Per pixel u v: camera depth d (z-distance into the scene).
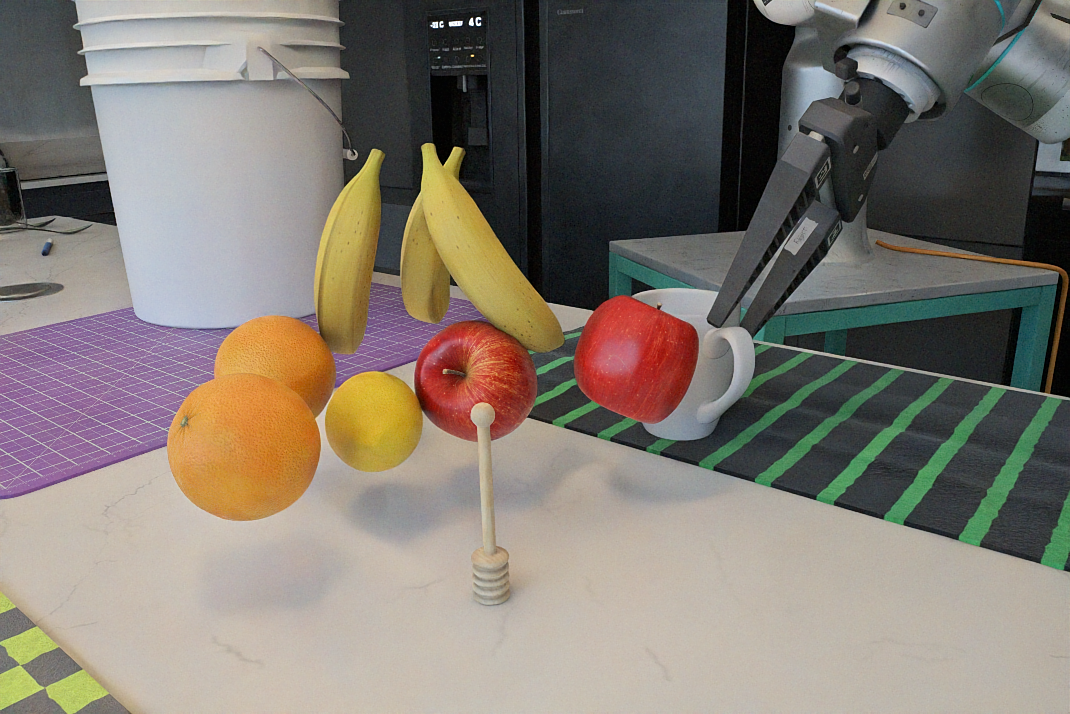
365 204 0.529
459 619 0.444
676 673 0.400
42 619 0.444
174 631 0.435
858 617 0.439
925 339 1.714
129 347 0.909
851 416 0.693
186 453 0.415
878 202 1.707
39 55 3.193
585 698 0.385
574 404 0.729
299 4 0.916
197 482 0.415
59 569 0.492
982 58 0.602
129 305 1.100
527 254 2.130
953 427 0.661
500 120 2.078
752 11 1.740
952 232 1.633
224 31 0.872
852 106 0.579
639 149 1.859
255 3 0.879
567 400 0.738
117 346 0.914
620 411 0.519
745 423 0.682
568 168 1.988
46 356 0.883
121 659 0.413
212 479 0.413
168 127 0.894
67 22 3.249
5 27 3.082
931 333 1.704
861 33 0.596
